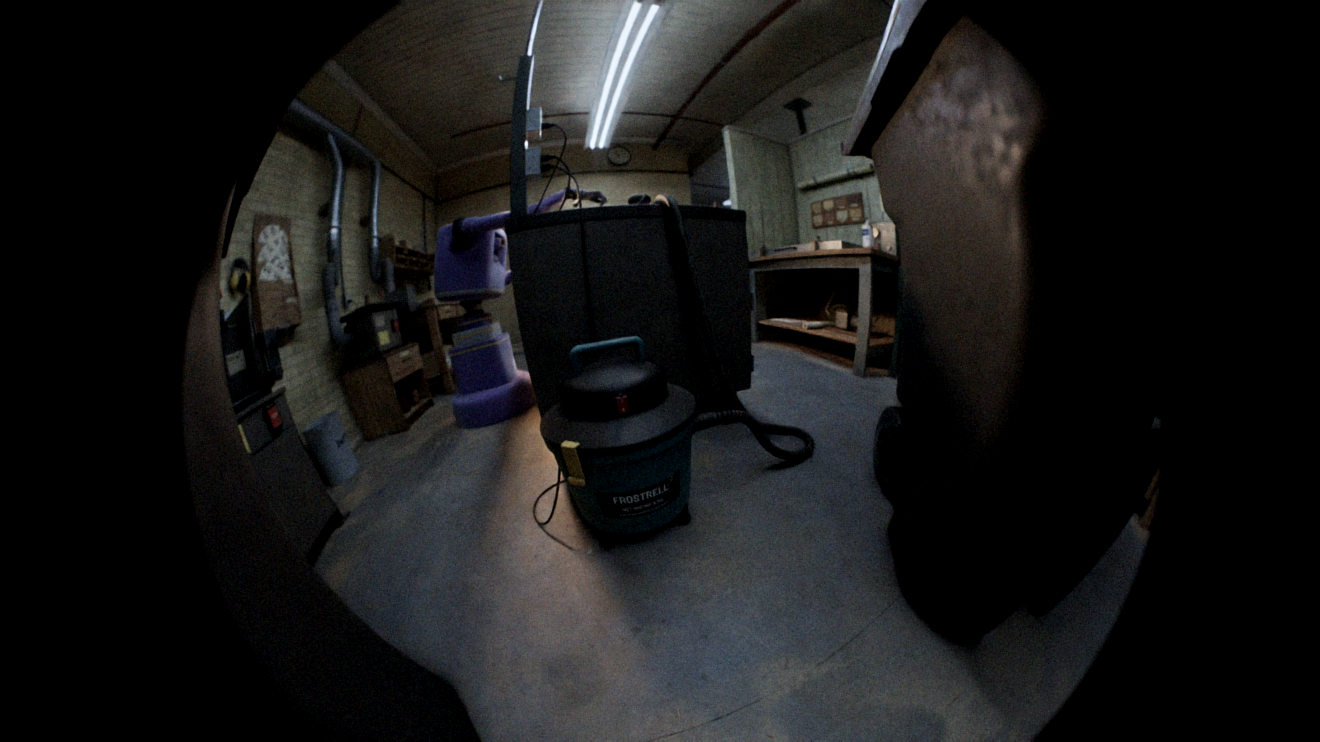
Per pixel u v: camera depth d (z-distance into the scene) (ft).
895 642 0.930
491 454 3.471
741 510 2.324
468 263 3.476
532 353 2.557
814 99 4.804
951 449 1.016
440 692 0.563
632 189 10.755
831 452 2.940
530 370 2.608
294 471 1.072
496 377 4.491
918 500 1.318
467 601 1.411
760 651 1.164
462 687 0.769
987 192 0.394
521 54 2.477
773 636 1.241
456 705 0.580
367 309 3.445
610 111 5.568
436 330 5.926
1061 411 0.331
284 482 0.863
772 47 3.032
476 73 2.477
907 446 1.820
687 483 2.142
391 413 4.171
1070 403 0.285
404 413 4.720
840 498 2.252
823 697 0.787
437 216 7.826
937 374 1.193
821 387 4.808
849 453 2.866
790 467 2.800
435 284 3.380
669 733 0.738
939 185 0.704
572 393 1.700
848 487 2.363
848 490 2.325
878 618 1.134
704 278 2.893
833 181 5.980
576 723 0.756
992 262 0.542
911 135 0.695
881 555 1.578
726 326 3.203
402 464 3.197
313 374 2.449
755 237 7.880
